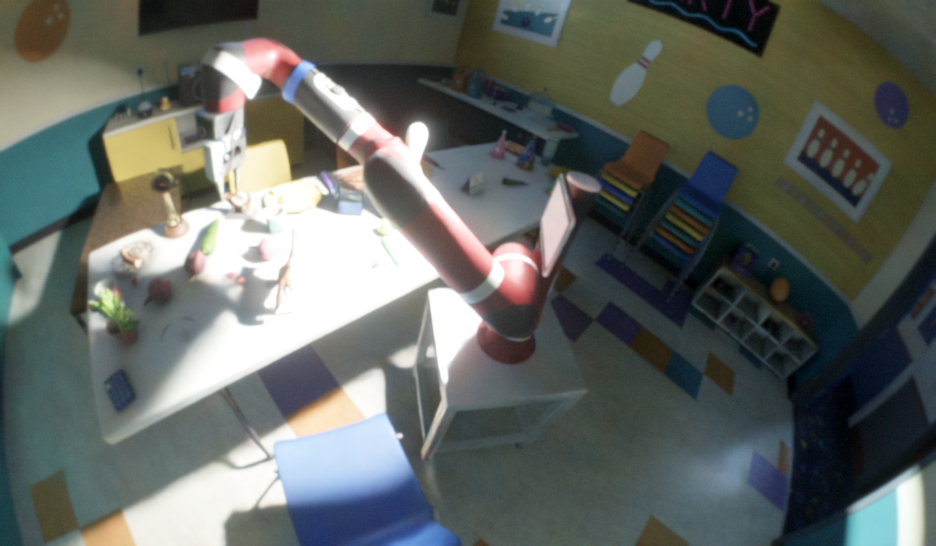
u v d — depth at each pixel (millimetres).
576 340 1992
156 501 737
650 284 2682
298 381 1375
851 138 1355
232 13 1660
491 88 3283
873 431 1386
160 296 663
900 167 1071
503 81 3376
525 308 705
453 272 625
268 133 2269
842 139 1419
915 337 1377
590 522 1158
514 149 2085
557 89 3017
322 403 1333
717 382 1959
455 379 945
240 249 921
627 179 2429
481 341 1062
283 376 1369
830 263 1784
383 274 1001
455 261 614
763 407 1843
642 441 1522
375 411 1377
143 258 764
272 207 995
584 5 2440
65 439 651
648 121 2560
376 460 843
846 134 1378
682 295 2688
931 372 919
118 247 757
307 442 820
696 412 1726
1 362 561
